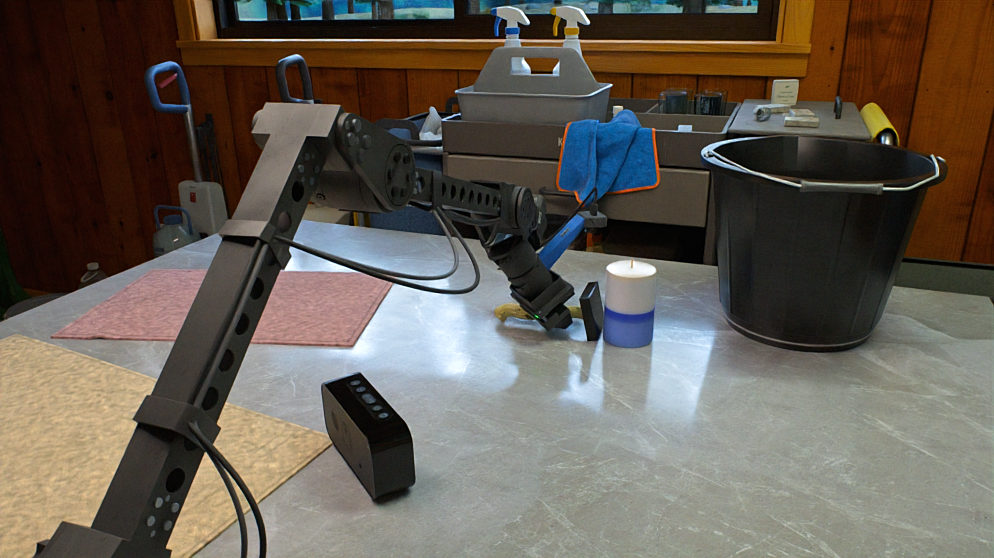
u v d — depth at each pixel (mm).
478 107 1668
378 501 757
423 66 2215
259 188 525
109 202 2920
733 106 1892
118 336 1132
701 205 1519
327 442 853
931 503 738
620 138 1519
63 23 2682
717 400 934
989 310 1181
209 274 499
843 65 1821
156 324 1172
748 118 1578
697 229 2036
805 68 1842
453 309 1221
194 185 2442
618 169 1542
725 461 812
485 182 950
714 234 1548
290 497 765
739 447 837
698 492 762
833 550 679
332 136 538
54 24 2699
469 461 820
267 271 513
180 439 450
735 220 1037
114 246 3002
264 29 2494
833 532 701
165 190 2788
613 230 2030
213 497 761
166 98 2630
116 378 1006
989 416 887
